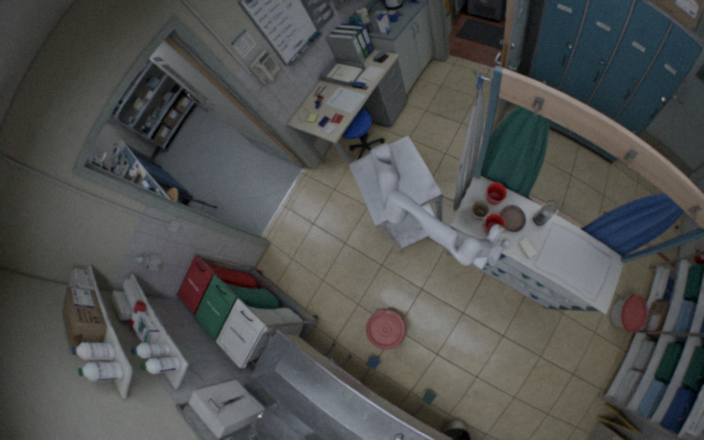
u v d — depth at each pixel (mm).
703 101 644
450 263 2249
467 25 2856
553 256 1155
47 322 704
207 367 1507
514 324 1943
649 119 1137
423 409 1977
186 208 1841
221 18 1230
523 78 622
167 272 1844
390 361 2184
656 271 1420
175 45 1201
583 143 2016
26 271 738
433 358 2083
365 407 1534
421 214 937
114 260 1375
